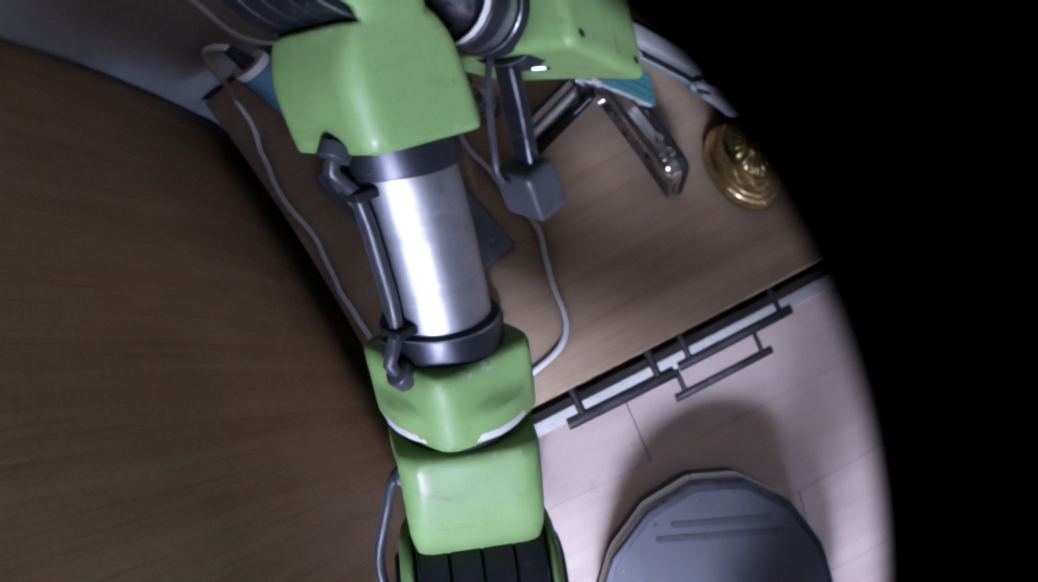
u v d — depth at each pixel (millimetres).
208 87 591
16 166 355
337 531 452
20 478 275
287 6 164
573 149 401
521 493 263
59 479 290
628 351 432
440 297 229
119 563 297
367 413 582
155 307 396
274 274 559
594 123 377
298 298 576
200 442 374
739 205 311
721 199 324
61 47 461
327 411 517
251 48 539
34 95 407
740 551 765
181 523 337
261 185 658
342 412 539
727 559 785
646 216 381
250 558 367
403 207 208
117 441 325
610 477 1100
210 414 392
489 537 286
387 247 225
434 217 207
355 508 486
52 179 376
